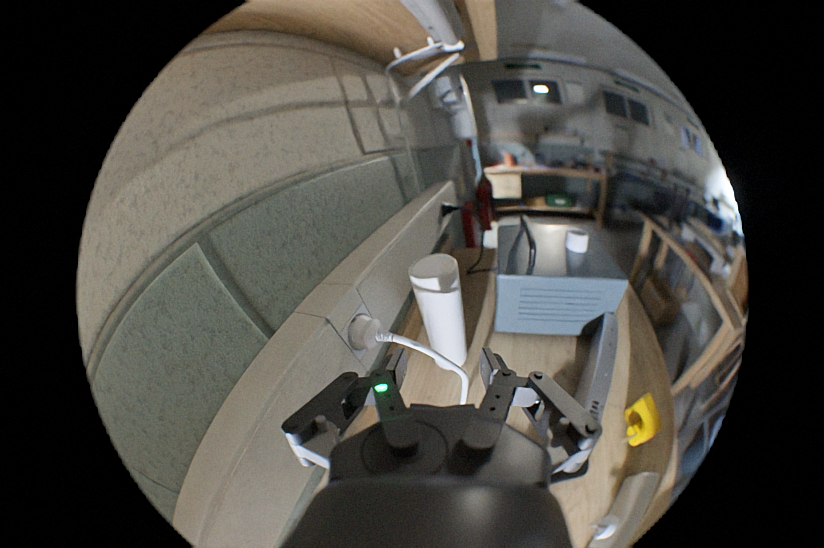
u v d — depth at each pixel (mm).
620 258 1559
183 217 74
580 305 260
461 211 943
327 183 208
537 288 278
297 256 184
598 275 227
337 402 88
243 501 52
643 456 83
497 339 373
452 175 681
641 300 1070
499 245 362
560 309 283
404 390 340
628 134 1210
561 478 129
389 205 342
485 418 62
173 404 58
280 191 155
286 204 163
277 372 120
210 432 77
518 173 2272
